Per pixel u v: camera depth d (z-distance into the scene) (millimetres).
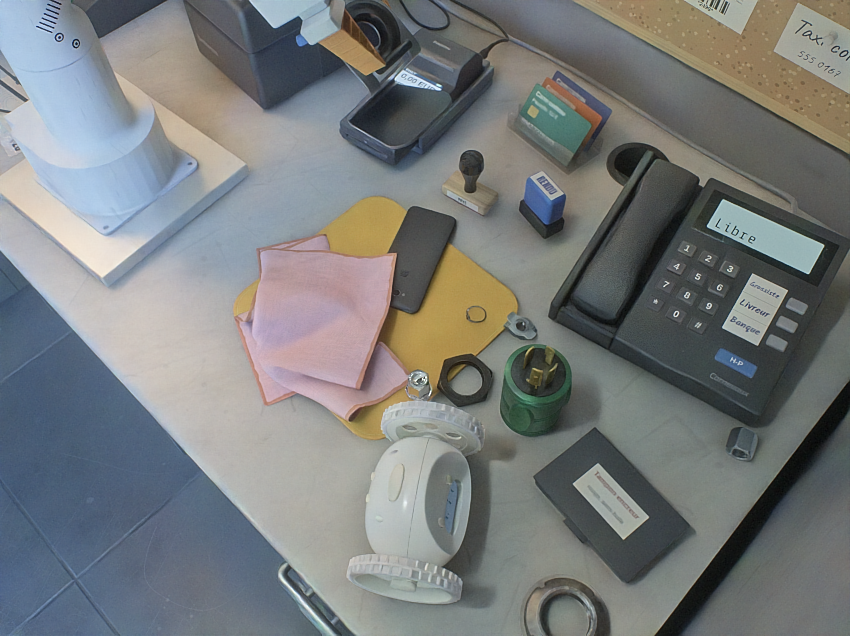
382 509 579
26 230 817
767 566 517
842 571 338
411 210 811
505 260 790
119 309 764
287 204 832
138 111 778
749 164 866
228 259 794
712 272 716
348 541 641
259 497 662
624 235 717
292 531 646
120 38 977
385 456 610
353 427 691
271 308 721
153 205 812
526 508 655
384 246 796
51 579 1358
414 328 744
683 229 735
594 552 635
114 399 1540
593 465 659
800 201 848
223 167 839
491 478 669
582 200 831
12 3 608
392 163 836
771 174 853
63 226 798
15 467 1467
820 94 735
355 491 664
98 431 1505
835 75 711
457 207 828
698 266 720
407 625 607
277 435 692
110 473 1459
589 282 713
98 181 757
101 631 1312
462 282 772
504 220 818
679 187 732
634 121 892
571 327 736
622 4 834
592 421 696
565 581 612
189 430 695
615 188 840
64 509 1424
